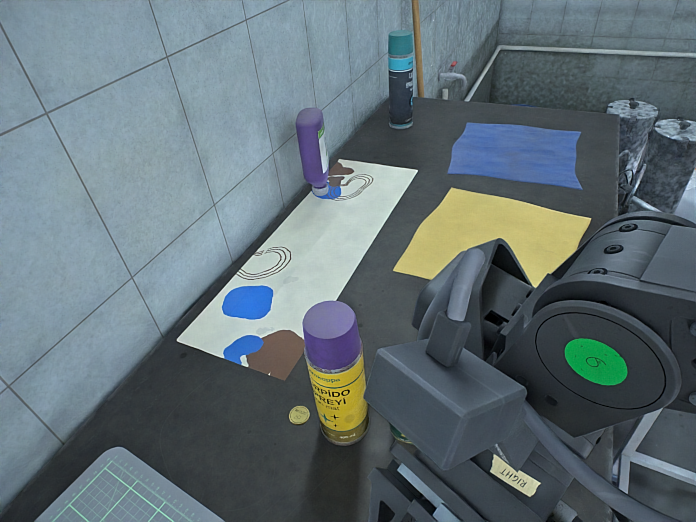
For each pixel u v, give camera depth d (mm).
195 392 655
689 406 178
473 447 155
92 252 605
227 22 744
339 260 851
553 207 927
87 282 607
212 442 594
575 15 2913
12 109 481
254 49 820
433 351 172
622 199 1511
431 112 1326
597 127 1175
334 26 1067
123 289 665
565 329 184
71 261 580
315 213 974
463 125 1245
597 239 213
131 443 602
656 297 163
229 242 873
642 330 161
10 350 533
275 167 964
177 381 672
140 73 614
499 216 917
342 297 778
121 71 588
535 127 1200
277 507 527
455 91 2357
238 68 792
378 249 869
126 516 529
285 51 909
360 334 713
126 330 686
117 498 546
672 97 2971
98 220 603
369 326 724
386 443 575
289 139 991
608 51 2925
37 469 598
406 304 754
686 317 160
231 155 824
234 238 885
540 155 1088
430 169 1080
